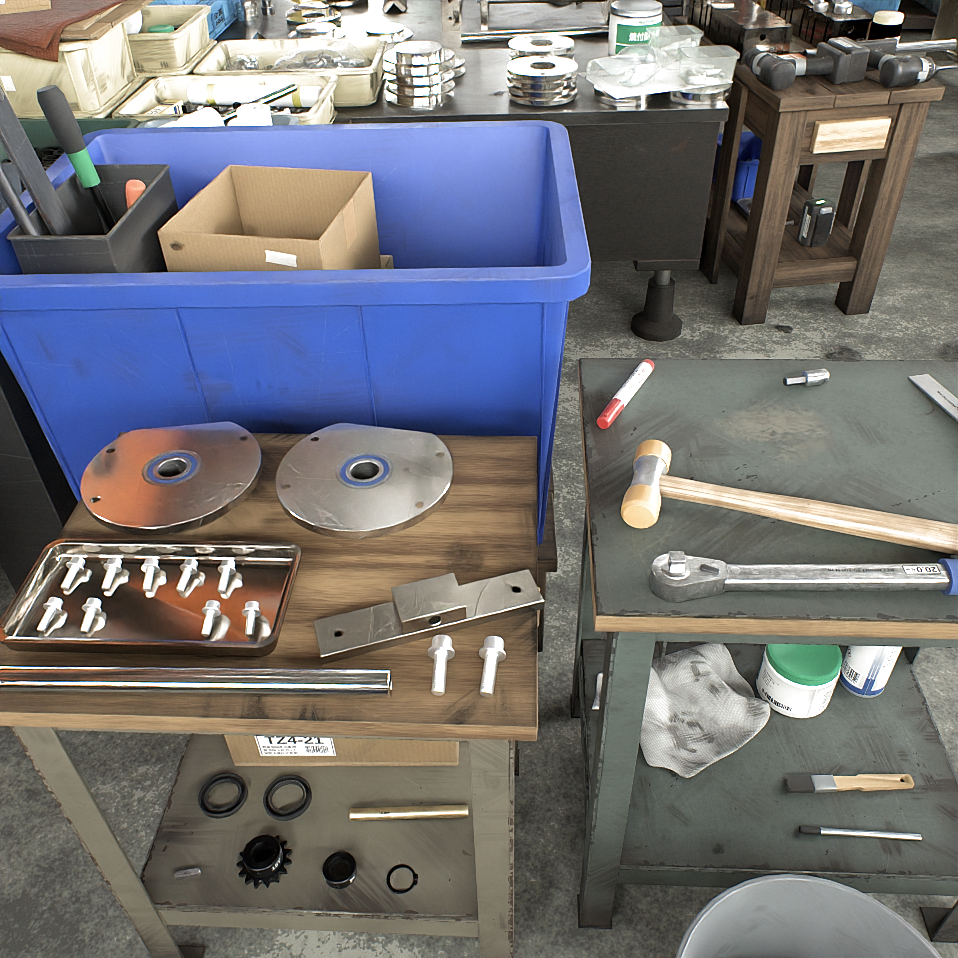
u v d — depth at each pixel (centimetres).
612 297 265.5
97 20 182.7
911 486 92.8
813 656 129.6
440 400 124.6
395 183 156.3
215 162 154.5
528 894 129.6
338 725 77.6
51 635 85.0
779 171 223.0
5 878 133.3
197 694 78.4
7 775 146.6
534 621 85.4
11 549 158.7
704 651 134.1
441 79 210.2
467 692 79.2
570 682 158.3
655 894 129.2
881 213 234.6
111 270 119.8
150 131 152.4
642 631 81.7
